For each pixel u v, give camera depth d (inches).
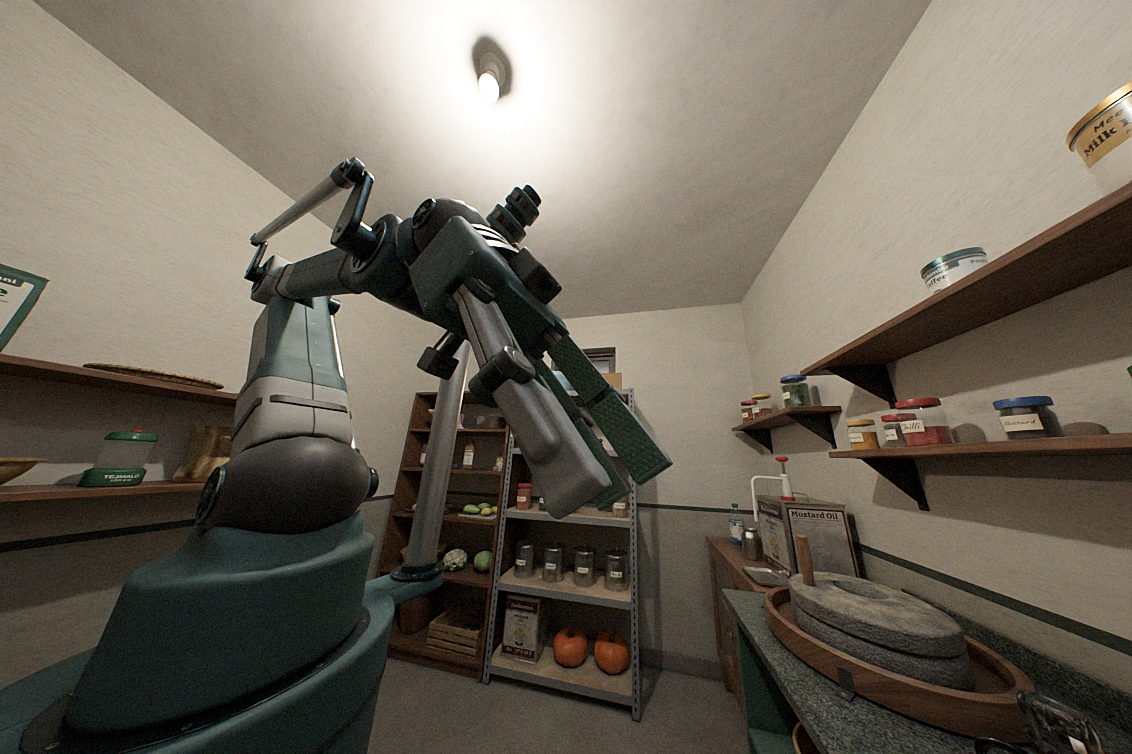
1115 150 14.55
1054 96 20.71
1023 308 22.46
